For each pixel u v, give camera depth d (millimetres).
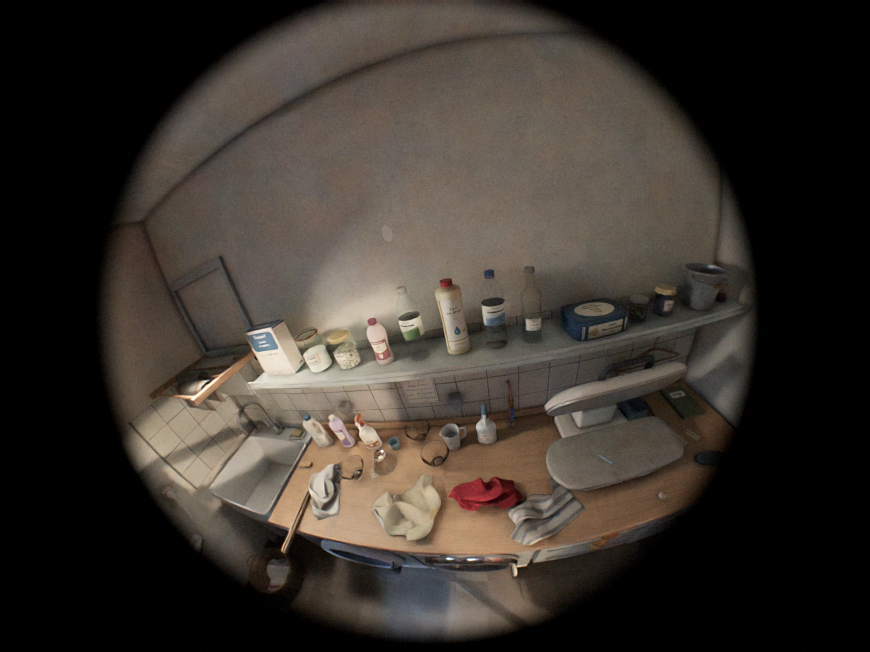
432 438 1076
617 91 462
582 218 670
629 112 485
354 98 573
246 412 1380
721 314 508
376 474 934
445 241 760
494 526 630
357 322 933
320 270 848
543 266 759
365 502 807
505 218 706
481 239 745
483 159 633
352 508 785
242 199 741
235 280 907
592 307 692
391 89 556
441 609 775
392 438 1076
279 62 384
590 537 490
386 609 798
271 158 669
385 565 907
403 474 914
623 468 582
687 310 606
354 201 726
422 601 830
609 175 593
